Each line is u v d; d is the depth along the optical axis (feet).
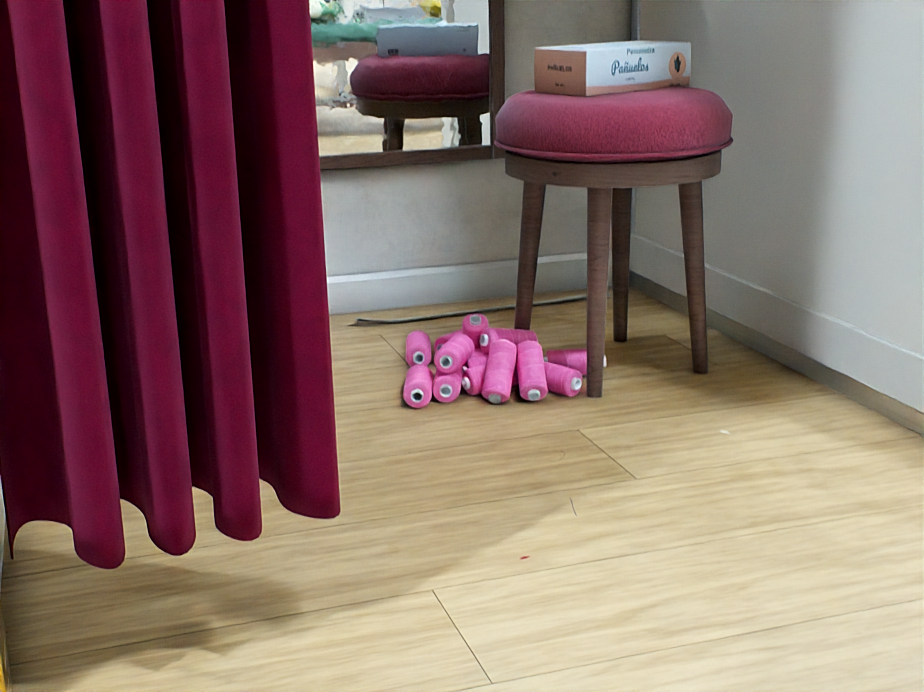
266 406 4.069
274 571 4.416
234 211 3.482
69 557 4.561
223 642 3.955
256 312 3.999
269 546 4.609
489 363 6.093
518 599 4.183
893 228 5.634
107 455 3.506
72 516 3.652
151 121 3.339
